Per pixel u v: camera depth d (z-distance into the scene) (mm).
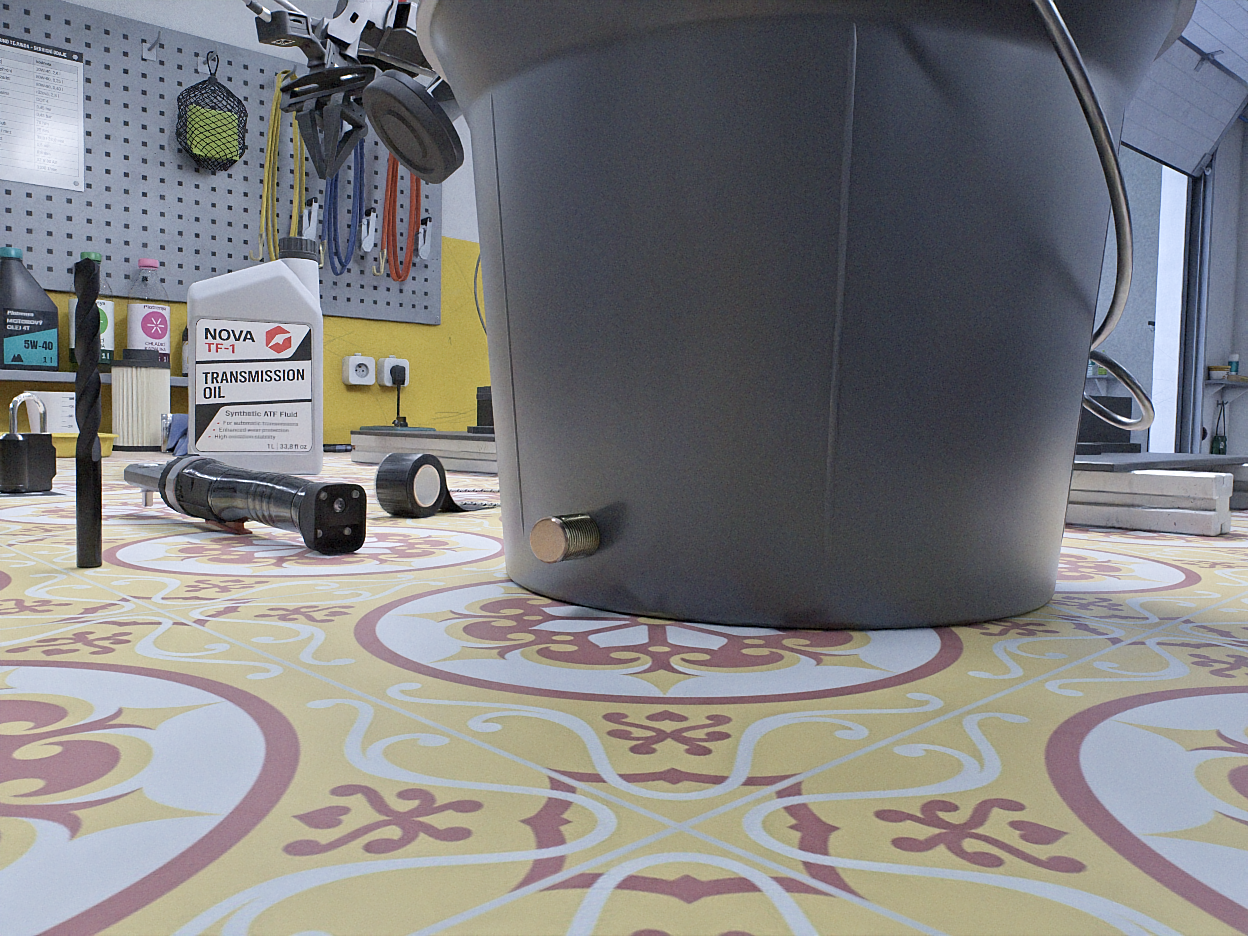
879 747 207
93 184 2157
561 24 323
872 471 315
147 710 223
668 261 316
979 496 328
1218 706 243
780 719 226
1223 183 6721
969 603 333
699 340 316
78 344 418
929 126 302
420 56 1213
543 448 359
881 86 298
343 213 2541
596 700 238
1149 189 7399
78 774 183
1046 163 321
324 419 2551
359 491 485
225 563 442
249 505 518
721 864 151
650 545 332
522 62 342
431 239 2714
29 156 2073
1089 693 253
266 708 226
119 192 2192
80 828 159
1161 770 197
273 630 307
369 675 257
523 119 346
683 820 167
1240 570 483
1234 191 6869
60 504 699
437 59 430
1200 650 305
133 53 2197
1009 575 343
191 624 314
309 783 181
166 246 2263
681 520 326
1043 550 357
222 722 215
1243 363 6949
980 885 146
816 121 299
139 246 2225
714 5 298
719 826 165
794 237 305
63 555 456
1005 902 141
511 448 383
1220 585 435
